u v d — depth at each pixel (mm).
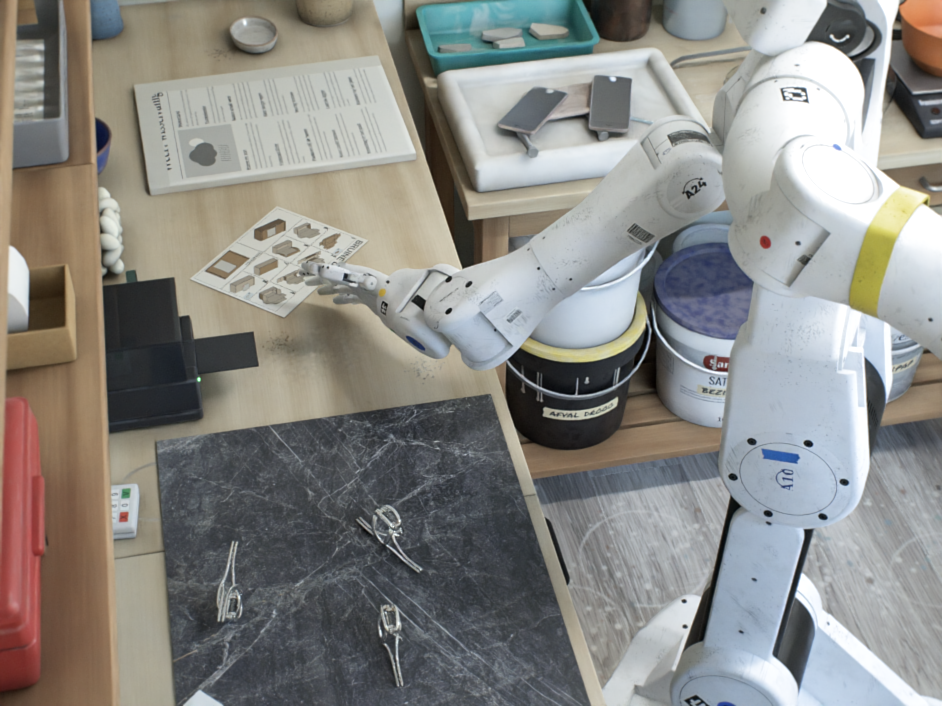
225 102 2408
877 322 1644
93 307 1260
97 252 1318
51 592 1031
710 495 3025
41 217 1354
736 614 1841
